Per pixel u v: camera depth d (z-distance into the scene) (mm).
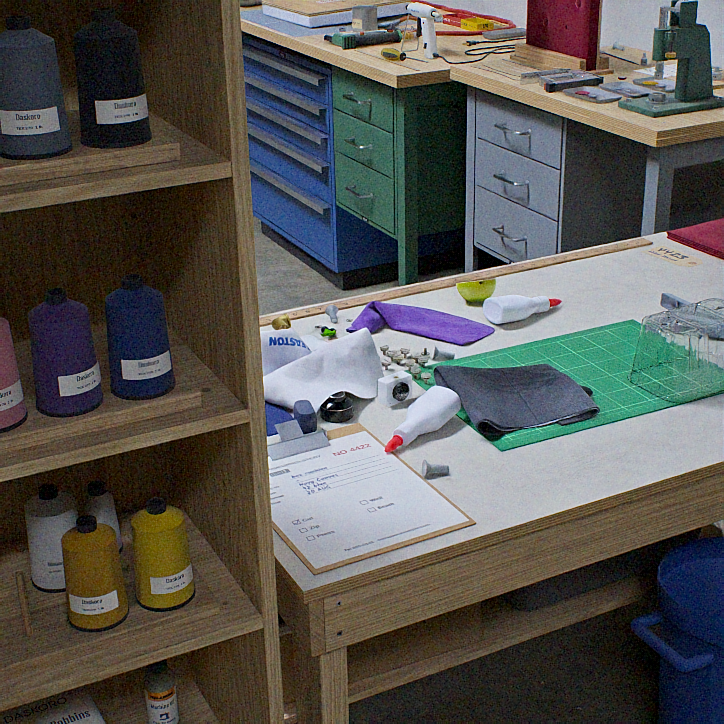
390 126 3702
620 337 2058
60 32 1376
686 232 2507
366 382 1878
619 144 3263
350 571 1454
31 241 1449
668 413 1807
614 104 3041
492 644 2197
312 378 1862
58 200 1129
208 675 1709
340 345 1880
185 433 1281
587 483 1627
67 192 1130
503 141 3435
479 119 3524
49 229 1453
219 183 1237
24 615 1352
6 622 1390
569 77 3266
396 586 1498
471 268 3751
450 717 2342
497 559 1561
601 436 1746
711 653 2036
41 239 1453
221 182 1231
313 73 4163
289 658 2028
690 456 1687
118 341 1268
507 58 3720
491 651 2199
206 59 1195
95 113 1166
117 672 1353
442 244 4510
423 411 1749
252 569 1414
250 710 1550
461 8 4578
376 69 3629
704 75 2983
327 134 4177
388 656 2121
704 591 2265
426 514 1558
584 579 2313
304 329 2128
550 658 2496
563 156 3201
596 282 2302
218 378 1377
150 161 1185
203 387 1356
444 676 2452
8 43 1109
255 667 1488
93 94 1159
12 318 1472
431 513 1560
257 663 1476
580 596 2323
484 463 1683
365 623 1497
